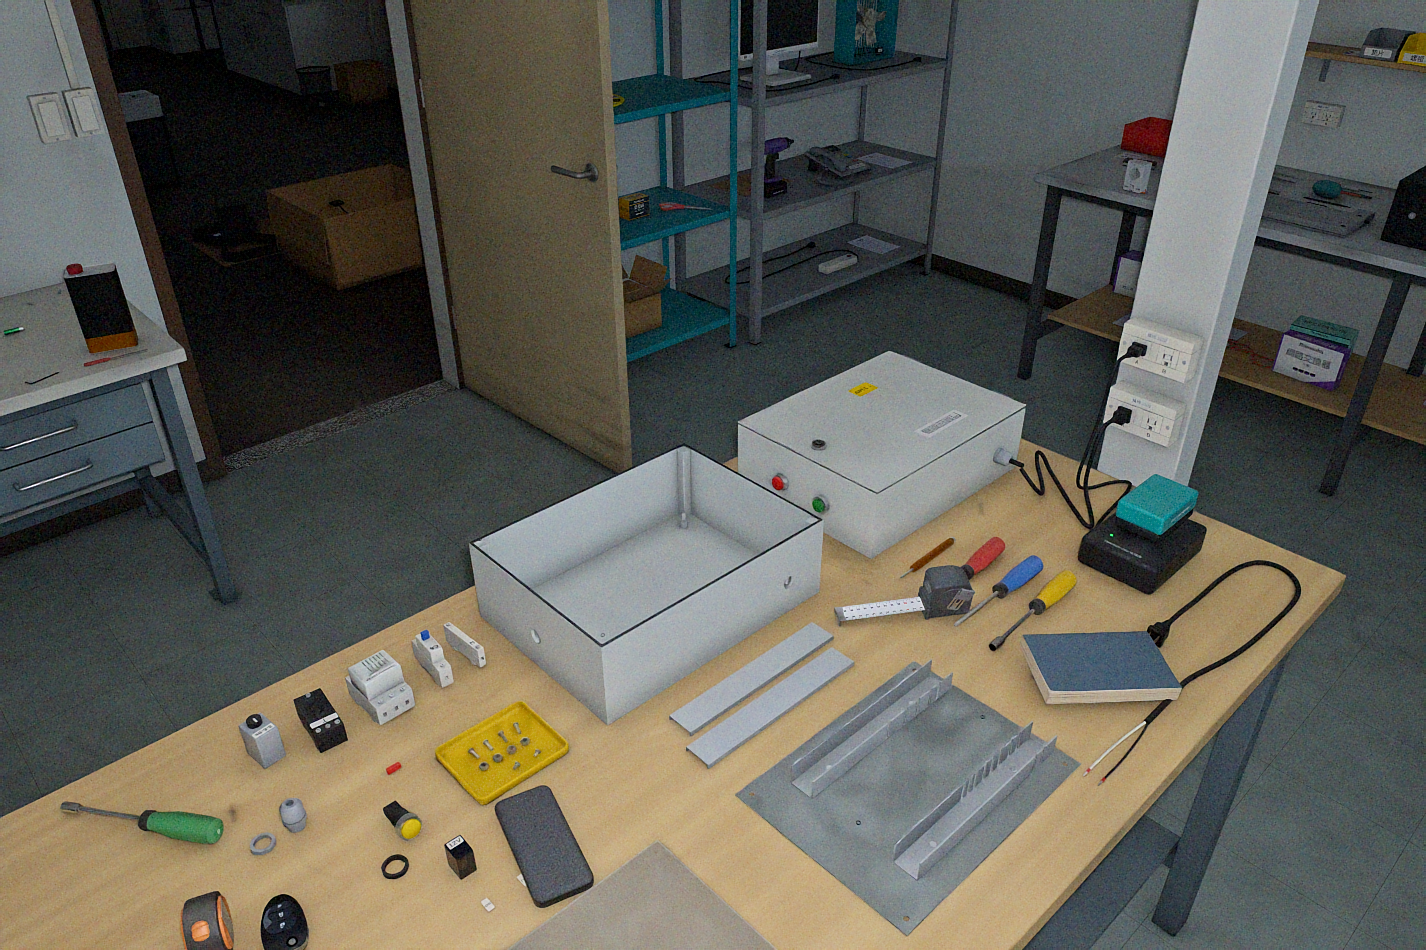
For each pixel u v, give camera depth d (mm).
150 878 1135
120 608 2890
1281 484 3410
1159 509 1550
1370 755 2409
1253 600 1537
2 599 2924
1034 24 4236
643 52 3994
